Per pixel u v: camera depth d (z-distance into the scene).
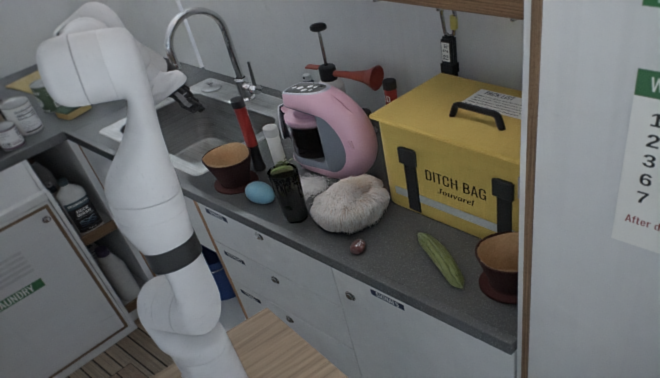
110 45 0.708
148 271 2.427
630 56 0.624
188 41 2.209
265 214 1.487
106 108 2.100
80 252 2.149
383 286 1.229
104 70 0.707
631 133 0.676
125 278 2.402
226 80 2.153
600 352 0.940
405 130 1.244
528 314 0.993
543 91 0.717
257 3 1.823
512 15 1.017
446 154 1.204
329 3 1.628
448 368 1.293
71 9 2.566
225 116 2.070
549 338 1.002
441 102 1.301
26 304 2.078
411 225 1.377
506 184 1.142
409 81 1.612
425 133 1.216
